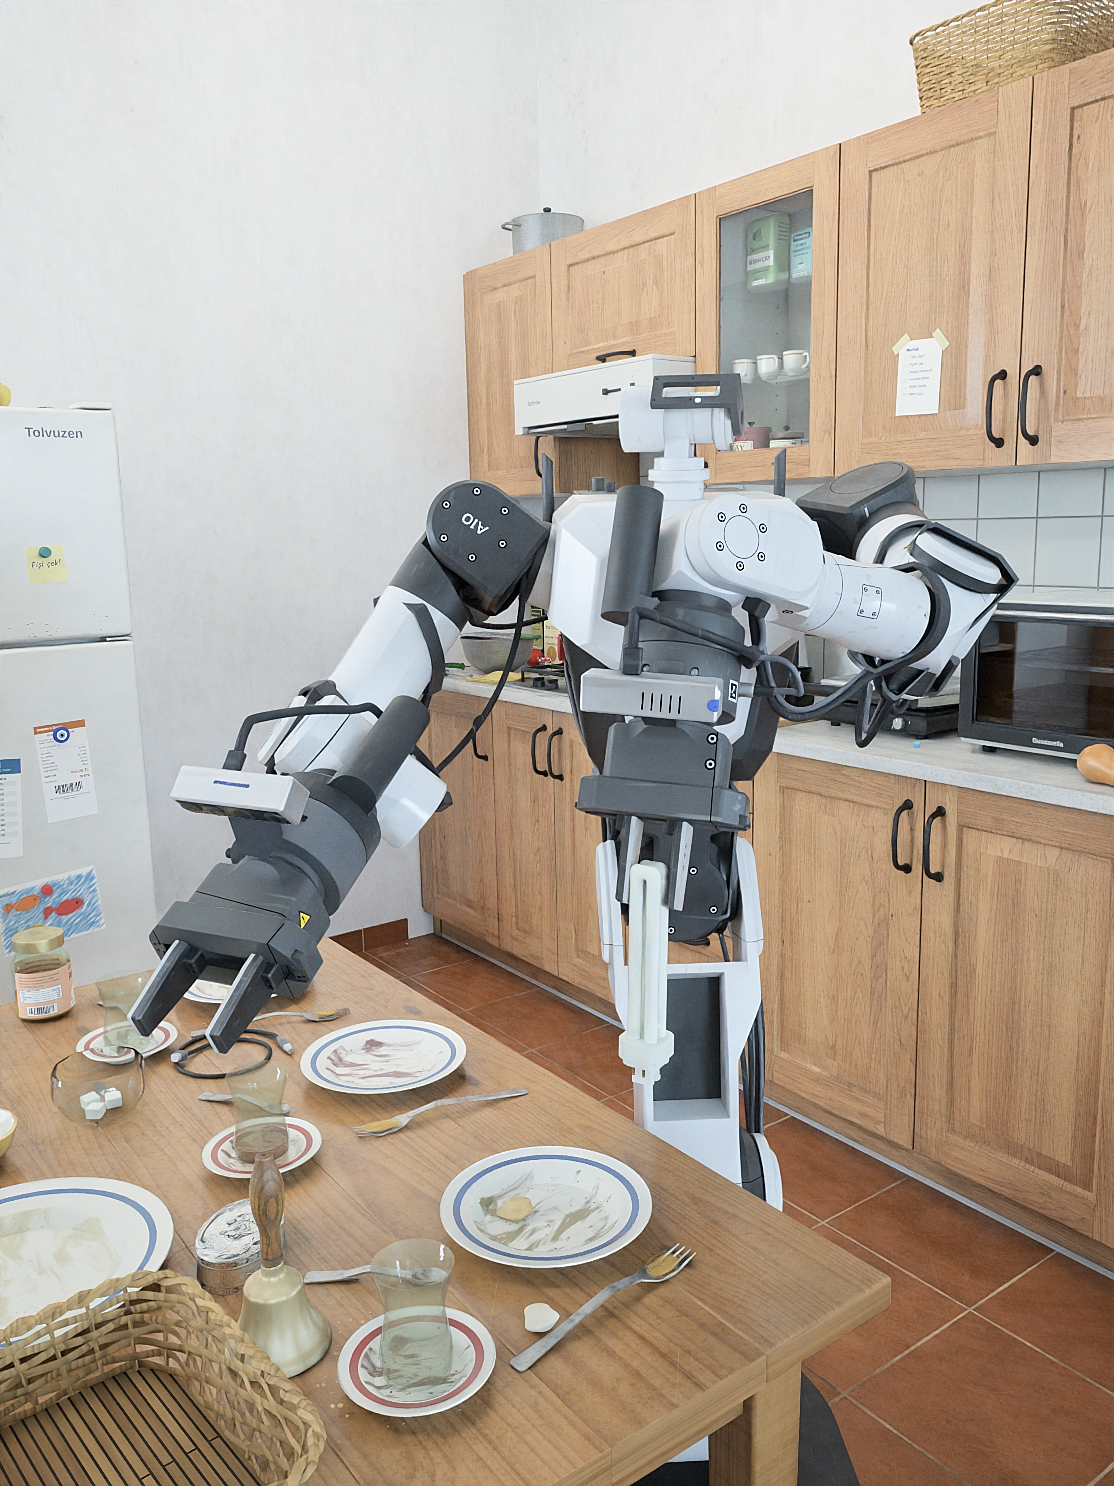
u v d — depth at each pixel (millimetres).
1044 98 2144
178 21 3155
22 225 2996
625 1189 1078
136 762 2619
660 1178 1126
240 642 3479
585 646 1179
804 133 2994
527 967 3569
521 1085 1320
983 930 2175
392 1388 852
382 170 3552
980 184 2270
